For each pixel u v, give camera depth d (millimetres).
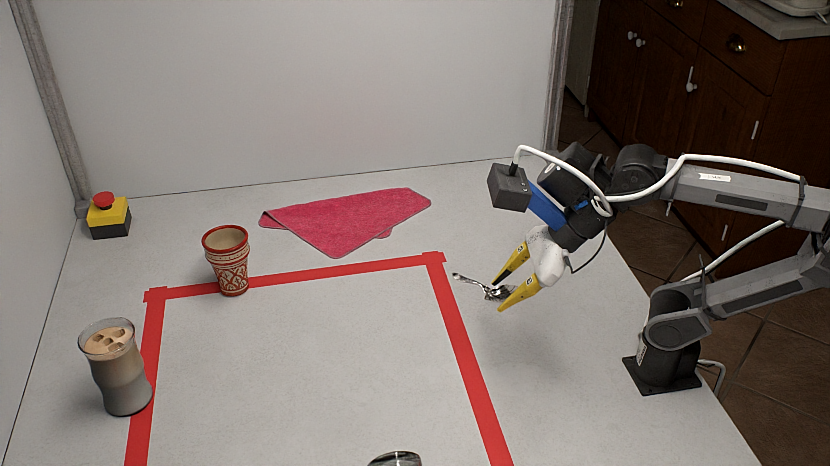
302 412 1118
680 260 2647
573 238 1033
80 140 1498
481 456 1050
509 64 1578
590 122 3488
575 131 3419
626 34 2962
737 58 2255
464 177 1649
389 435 1082
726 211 2415
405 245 1451
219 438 1081
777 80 2114
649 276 2574
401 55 1520
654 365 1120
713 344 2305
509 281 1359
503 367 1188
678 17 2558
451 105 1610
